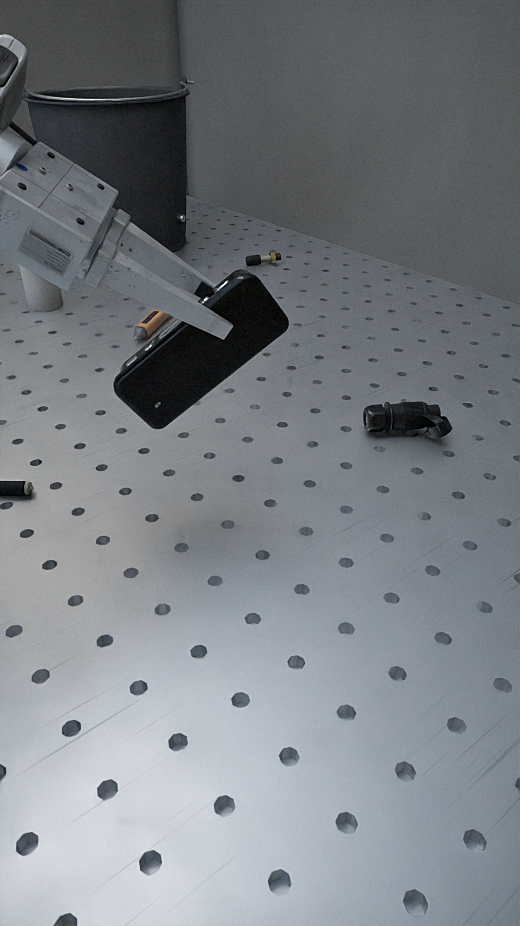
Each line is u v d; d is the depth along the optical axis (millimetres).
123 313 1002
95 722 423
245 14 1453
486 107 1088
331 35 1287
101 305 1032
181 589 520
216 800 381
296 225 1568
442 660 461
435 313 991
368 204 1366
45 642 478
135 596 514
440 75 1133
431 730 416
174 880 346
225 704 433
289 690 442
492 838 362
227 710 430
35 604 508
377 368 840
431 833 364
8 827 369
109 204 502
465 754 403
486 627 485
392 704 432
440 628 485
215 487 632
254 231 1372
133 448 690
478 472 648
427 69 1149
